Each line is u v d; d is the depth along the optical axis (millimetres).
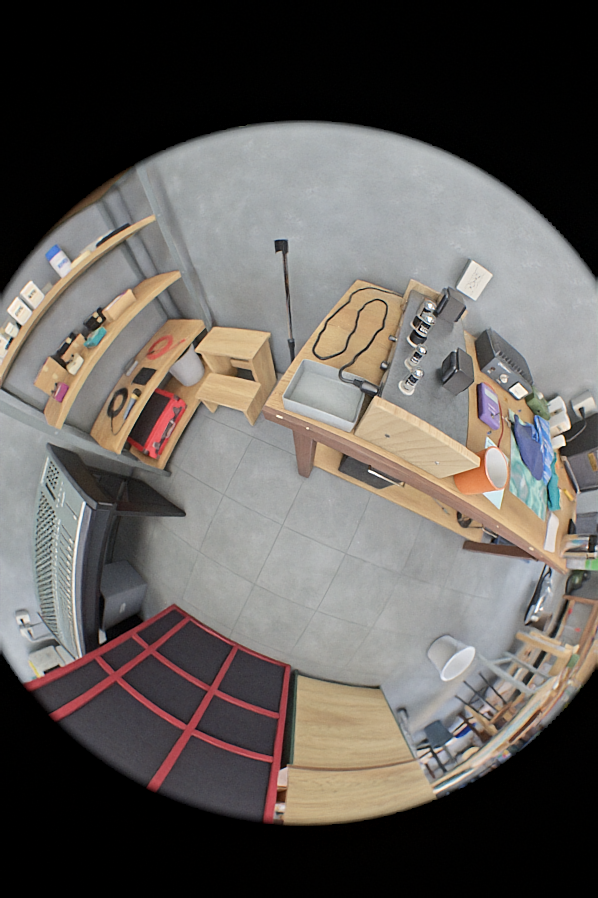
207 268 529
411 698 752
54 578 299
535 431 332
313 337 388
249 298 702
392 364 278
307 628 956
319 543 1063
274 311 754
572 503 292
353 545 1058
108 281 307
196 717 278
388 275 396
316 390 353
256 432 1193
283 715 454
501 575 958
